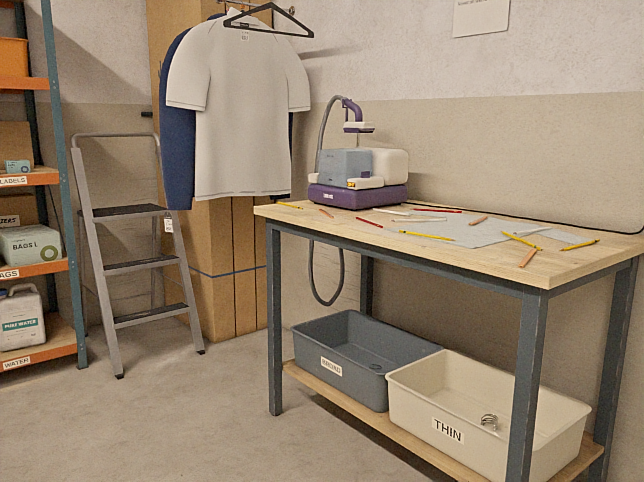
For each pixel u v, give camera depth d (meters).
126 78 2.805
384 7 2.034
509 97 1.683
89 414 2.045
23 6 2.422
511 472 1.217
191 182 2.181
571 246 1.266
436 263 1.306
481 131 1.779
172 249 2.931
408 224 1.564
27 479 1.675
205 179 2.121
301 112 2.523
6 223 2.417
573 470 1.422
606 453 1.532
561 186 1.592
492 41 1.703
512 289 1.151
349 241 1.548
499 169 1.746
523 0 1.605
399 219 1.598
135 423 1.986
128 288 3.017
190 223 2.710
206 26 2.018
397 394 1.596
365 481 1.673
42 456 1.789
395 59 2.028
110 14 2.699
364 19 2.124
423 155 1.986
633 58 1.395
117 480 1.673
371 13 2.091
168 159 2.150
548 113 1.592
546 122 1.601
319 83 2.393
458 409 1.710
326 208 1.839
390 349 2.037
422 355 1.914
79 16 2.611
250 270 2.756
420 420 1.539
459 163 1.865
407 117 2.020
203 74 2.036
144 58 2.845
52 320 2.647
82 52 2.648
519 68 1.645
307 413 2.059
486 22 1.705
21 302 2.276
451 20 1.811
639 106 1.400
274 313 1.937
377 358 2.073
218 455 1.799
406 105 2.016
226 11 2.414
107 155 2.813
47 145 2.622
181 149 2.140
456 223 1.571
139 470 1.721
